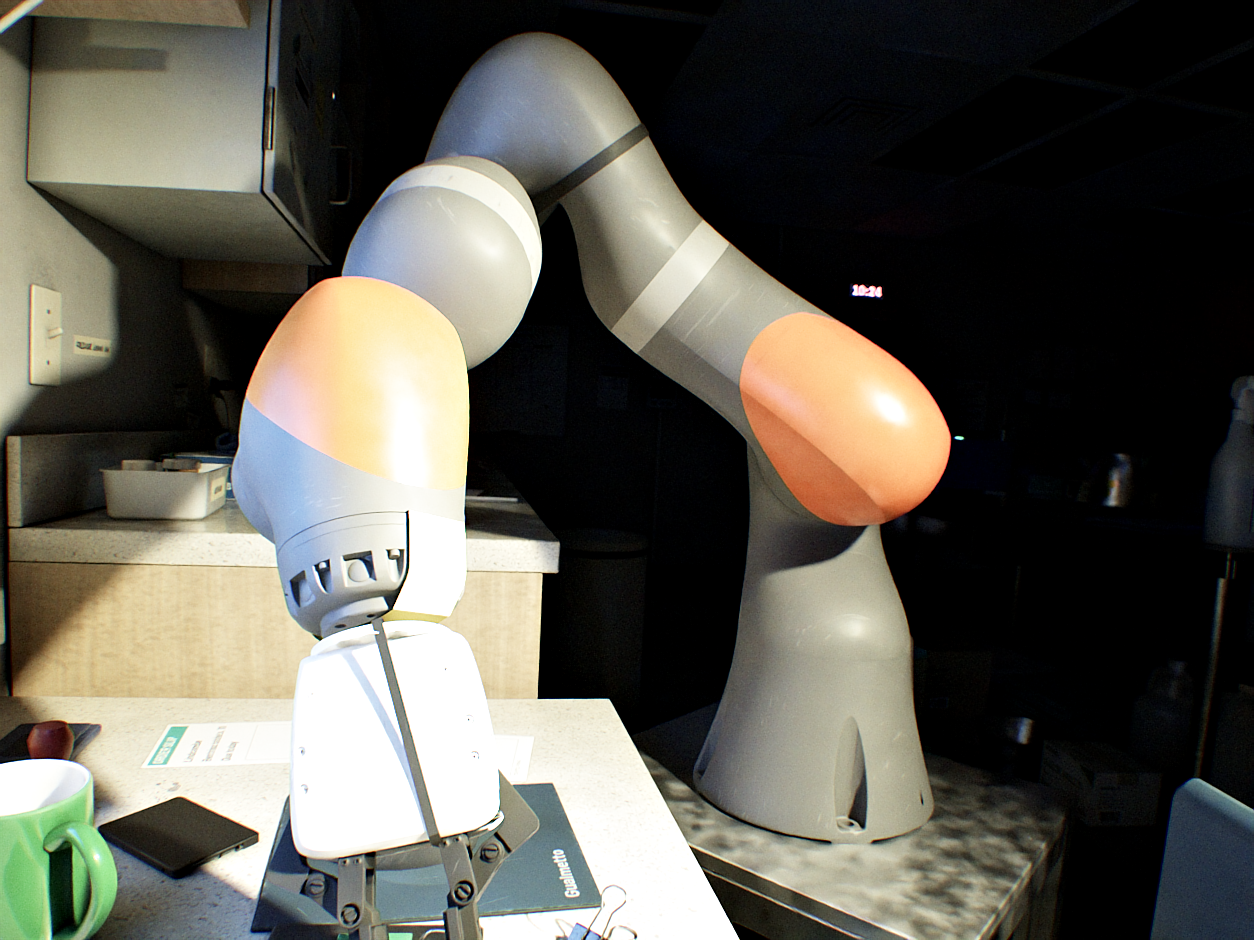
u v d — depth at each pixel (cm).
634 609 269.6
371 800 38.8
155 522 96.8
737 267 73.9
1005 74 316.9
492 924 50.8
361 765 39.3
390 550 41.9
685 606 501.3
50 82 87.7
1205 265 606.6
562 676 268.0
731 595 541.7
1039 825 77.3
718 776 80.1
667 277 72.4
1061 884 83.2
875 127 381.9
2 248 84.8
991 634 460.5
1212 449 656.1
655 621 458.5
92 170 89.4
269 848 58.3
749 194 512.1
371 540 41.6
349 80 207.6
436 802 38.9
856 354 70.2
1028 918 84.6
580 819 65.5
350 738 39.8
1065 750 181.8
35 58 87.2
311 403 43.5
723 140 420.6
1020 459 627.5
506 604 96.8
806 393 69.9
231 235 115.7
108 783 66.5
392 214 56.2
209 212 102.3
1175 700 197.9
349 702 40.5
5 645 88.7
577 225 73.4
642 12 288.2
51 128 88.3
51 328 95.6
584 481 575.0
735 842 72.6
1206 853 48.8
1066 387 626.8
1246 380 135.9
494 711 89.4
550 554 97.0
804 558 81.1
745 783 77.2
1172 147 376.0
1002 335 615.0
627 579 265.9
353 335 44.6
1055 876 82.8
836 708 74.9
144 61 89.1
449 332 49.9
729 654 396.7
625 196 70.6
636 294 73.4
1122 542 153.7
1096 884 195.1
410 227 55.7
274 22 91.0
